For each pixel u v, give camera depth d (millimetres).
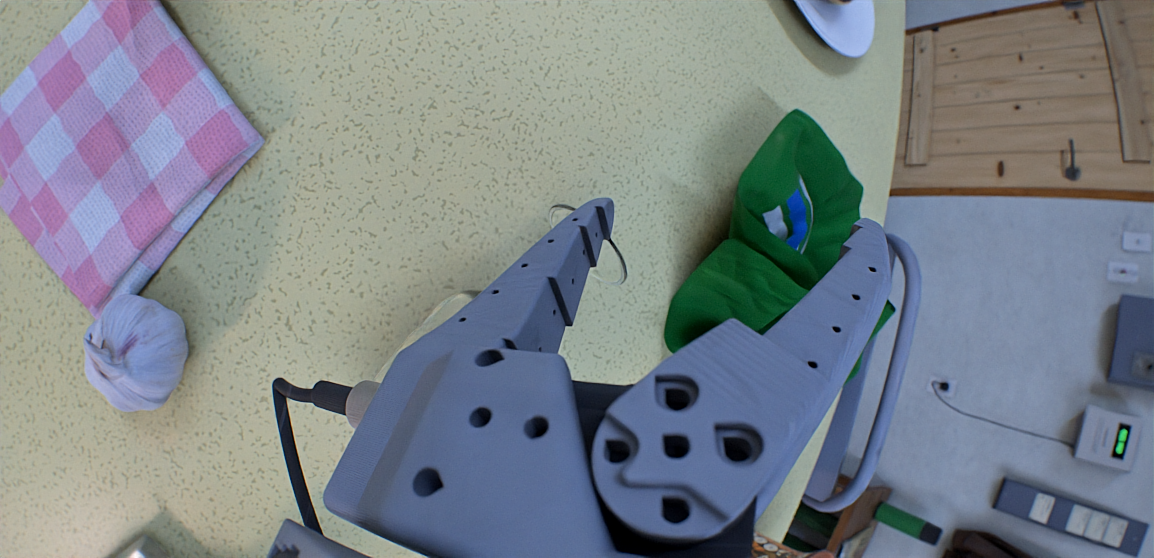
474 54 207
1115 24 788
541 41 223
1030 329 1082
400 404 69
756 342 57
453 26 199
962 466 1159
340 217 187
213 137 143
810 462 416
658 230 276
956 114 1495
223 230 161
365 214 193
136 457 143
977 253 1326
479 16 204
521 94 222
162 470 151
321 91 174
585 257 112
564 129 237
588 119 243
